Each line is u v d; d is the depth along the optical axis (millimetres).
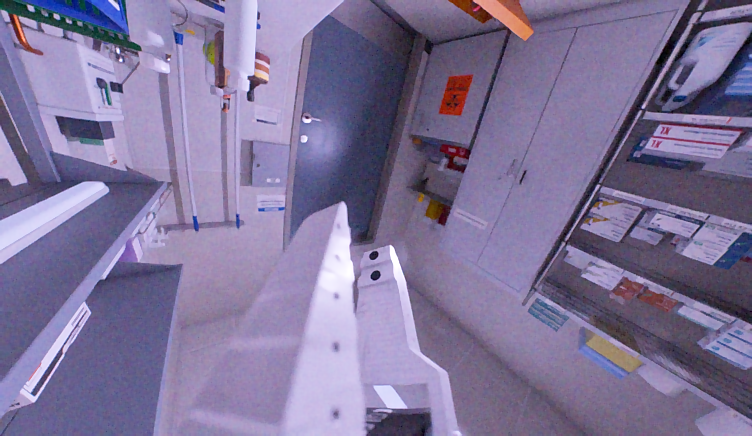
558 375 1418
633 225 1028
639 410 1055
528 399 1471
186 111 899
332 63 1309
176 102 858
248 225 1390
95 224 294
